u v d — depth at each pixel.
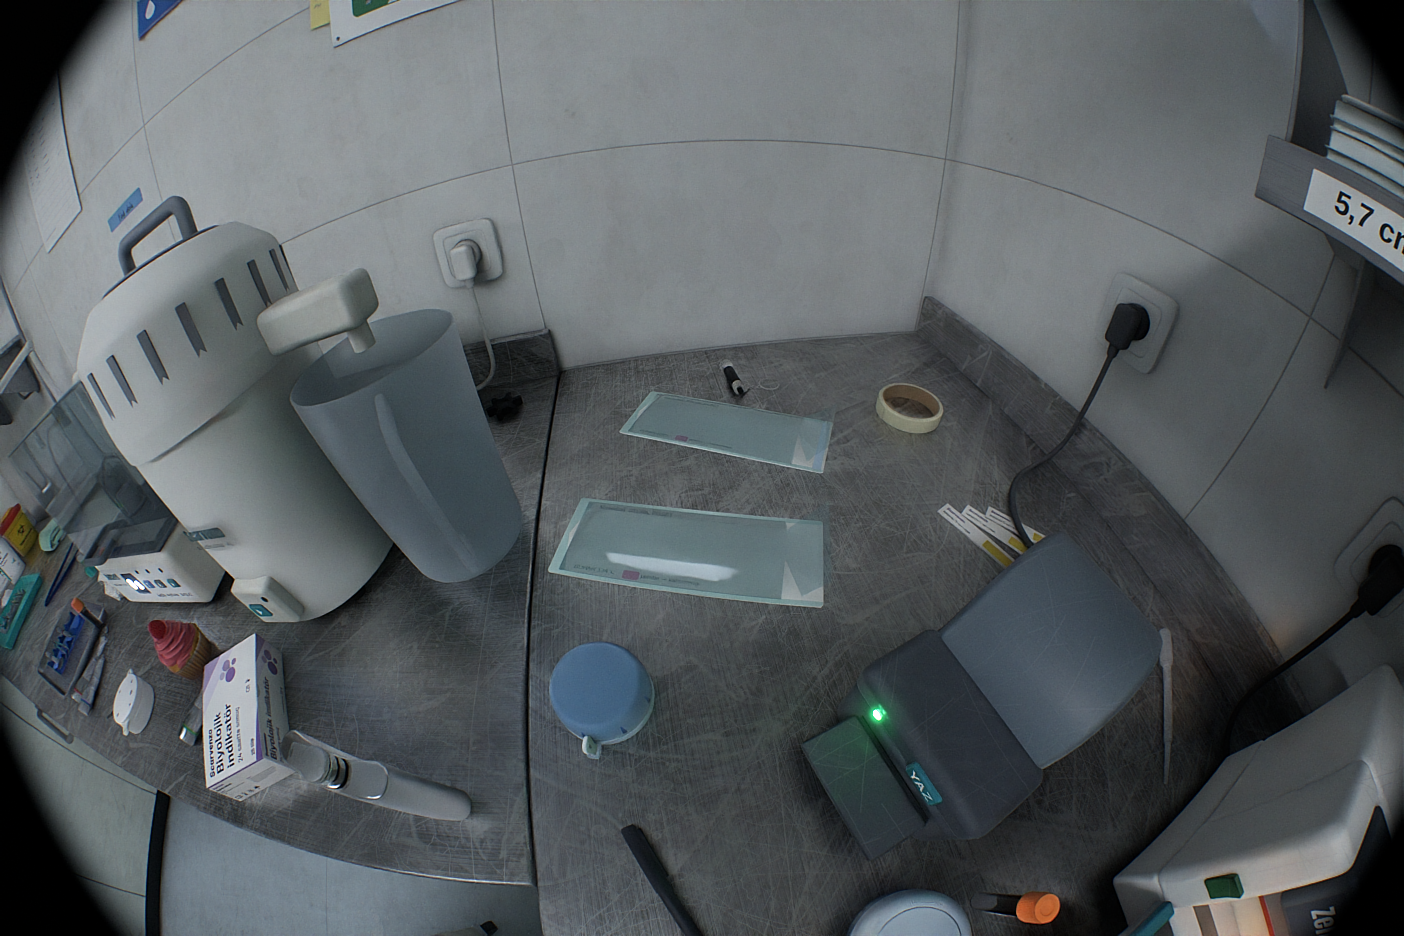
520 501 0.416
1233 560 0.218
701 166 0.469
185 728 0.155
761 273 0.584
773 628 0.315
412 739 0.232
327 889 0.495
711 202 0.503
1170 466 0.292
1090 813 0.172
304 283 0.410
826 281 0.610
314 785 0.183
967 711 0.176
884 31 0.366
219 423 0.171
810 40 0.373
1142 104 0.204
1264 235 0.143
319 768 0.128
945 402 0.536
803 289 0.612
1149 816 0.152
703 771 0.236
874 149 0.482
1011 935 0.125
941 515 0.392
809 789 0.224
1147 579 0.307
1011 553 0.352
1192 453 0.264
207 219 0.281
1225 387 0.219
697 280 0.573
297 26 0.188
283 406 0.222
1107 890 0.125
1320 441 0.129
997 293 0.506
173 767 0.131
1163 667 0.233
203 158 0.225
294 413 0.233
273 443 0.216
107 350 0.085
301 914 0.398
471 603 0.326
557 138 0.407
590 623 0.318
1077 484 0.407
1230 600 0.208
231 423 0.180
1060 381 0.430
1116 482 0.350
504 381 0.585
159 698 0.171
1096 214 0.315
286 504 0.233
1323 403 0.123
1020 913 0.106
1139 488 0.319
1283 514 0.167
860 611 0.322
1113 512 0.356
